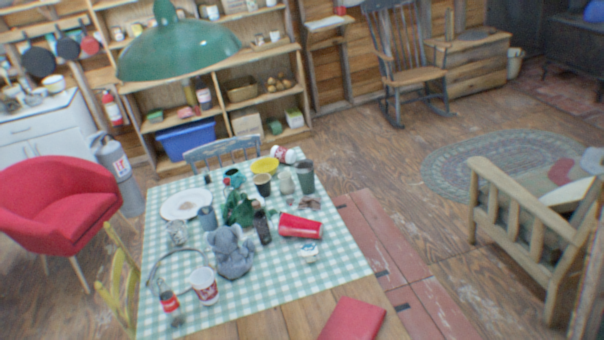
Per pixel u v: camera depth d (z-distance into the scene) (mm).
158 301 1635
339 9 3914
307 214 1921
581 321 1749
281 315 1480
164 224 2050
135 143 4287
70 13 3625
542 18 4550
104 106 3876
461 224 2780
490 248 2566
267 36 3951
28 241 2594
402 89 4586
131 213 3499
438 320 1701
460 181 3151
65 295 2875
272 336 1414
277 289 1581
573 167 2406
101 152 3220
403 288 1863
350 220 2305
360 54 4428
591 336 1790
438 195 3067
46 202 3037
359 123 4205
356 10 4202
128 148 4296
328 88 4520
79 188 3105
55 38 3695
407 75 3871
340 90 4565
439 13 4428
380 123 4129
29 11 3537
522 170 3134
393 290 1863
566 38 3849
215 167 3975
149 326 1540
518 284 2318
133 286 1835
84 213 2828
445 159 3427
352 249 1686
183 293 1640
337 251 1692
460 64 4064
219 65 3603
